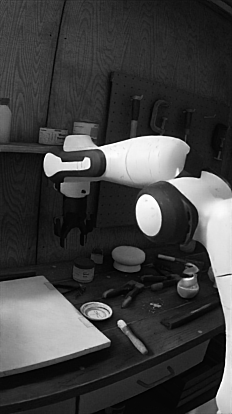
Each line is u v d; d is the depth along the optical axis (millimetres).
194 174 549
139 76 1288
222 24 1515
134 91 1262
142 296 1081
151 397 1387
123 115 1261
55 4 984
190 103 1469
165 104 1348
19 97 1019
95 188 1302
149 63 1300
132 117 1239
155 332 872
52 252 1255
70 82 1115
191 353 930
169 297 1094
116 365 713
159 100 1328
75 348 670
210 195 518
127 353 765
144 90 1290
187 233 485
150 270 1308
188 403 1347
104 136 1264
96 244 1378
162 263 1397
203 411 707
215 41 1511
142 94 1289
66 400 656
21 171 1096
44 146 969
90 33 1103
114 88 1203
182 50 1392
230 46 1593
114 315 941
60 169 770
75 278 1131
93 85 1174
